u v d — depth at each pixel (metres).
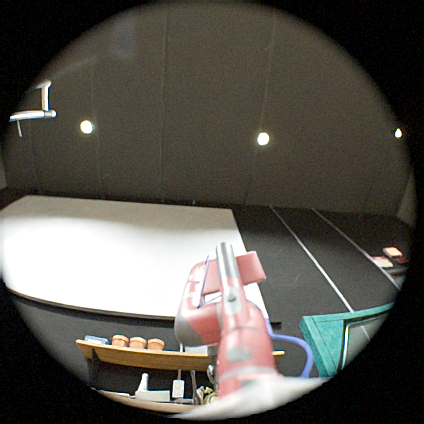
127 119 3.509
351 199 4.287
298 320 1.686
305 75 3.200
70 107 3.361
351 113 3.467
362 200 4.303
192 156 3.834
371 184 4.126
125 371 1.179
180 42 2.975
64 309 1.553
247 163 3.910
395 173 4.001
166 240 2.703
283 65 3.137
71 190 4.091
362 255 2.739
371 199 4.294
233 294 0.555
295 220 3.751
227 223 3.334
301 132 3.650
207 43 2.990
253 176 4.029
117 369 1.181
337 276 2.280
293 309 1.806
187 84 3.280
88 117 3.461
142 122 3.542
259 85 3.293
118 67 3.112
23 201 3.407
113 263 2.170
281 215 3.920
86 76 3.141
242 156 3.848
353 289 2.065
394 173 4.001
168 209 3.662
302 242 3.001
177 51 3.038
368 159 3.870
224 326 0.489
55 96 3.247
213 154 3.823
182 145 3.740
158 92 3.325
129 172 3.951
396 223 4.050
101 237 2.620
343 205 4.352
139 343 1.238
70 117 3.441
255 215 3.813
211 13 2.759
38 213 3.041
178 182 4.061
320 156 3.854
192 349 1.196
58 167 3.858
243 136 3.683
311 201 4.295
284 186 4.133
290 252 2.724
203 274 0.769
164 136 3.662
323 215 4.113
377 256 2.722
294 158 3.873
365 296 1.952
